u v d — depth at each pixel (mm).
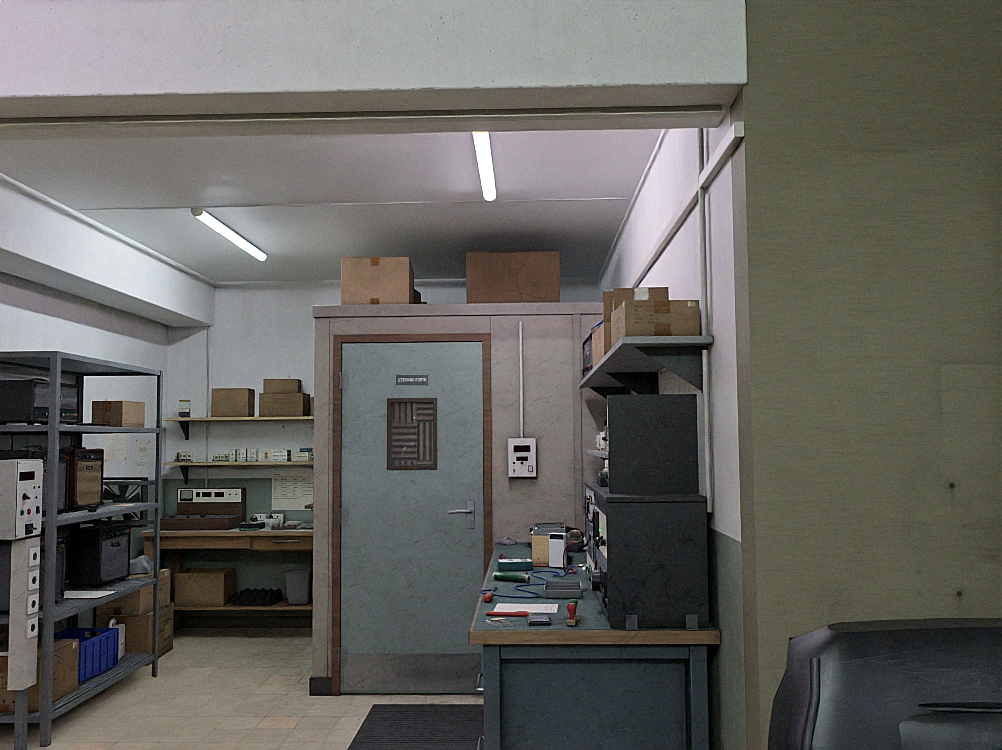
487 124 2569
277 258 6125
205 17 2336
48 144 3759
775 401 2244
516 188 4470
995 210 2262
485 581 3573
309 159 3985
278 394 6697
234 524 6469
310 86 2315
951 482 2218
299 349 6941
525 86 2302
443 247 5819
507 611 2924
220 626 6811
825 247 2267
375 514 5039
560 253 6034
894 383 2239
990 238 2257
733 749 2482
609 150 3894
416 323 5111
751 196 2282
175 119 2473
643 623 2657
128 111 2447
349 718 4561
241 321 6969
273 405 6693
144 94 2331
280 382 6717
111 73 2333
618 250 5402
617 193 4575
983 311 2245
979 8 2299
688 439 2836
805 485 2228
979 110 2280
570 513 5012
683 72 2290
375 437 5069
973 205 2264
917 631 905
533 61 2303
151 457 6649
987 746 822
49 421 4270
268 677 5369
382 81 2311
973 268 2253
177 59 2330
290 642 6303
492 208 4851
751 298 2264
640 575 2667
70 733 4359
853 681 856
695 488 2825
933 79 2289
